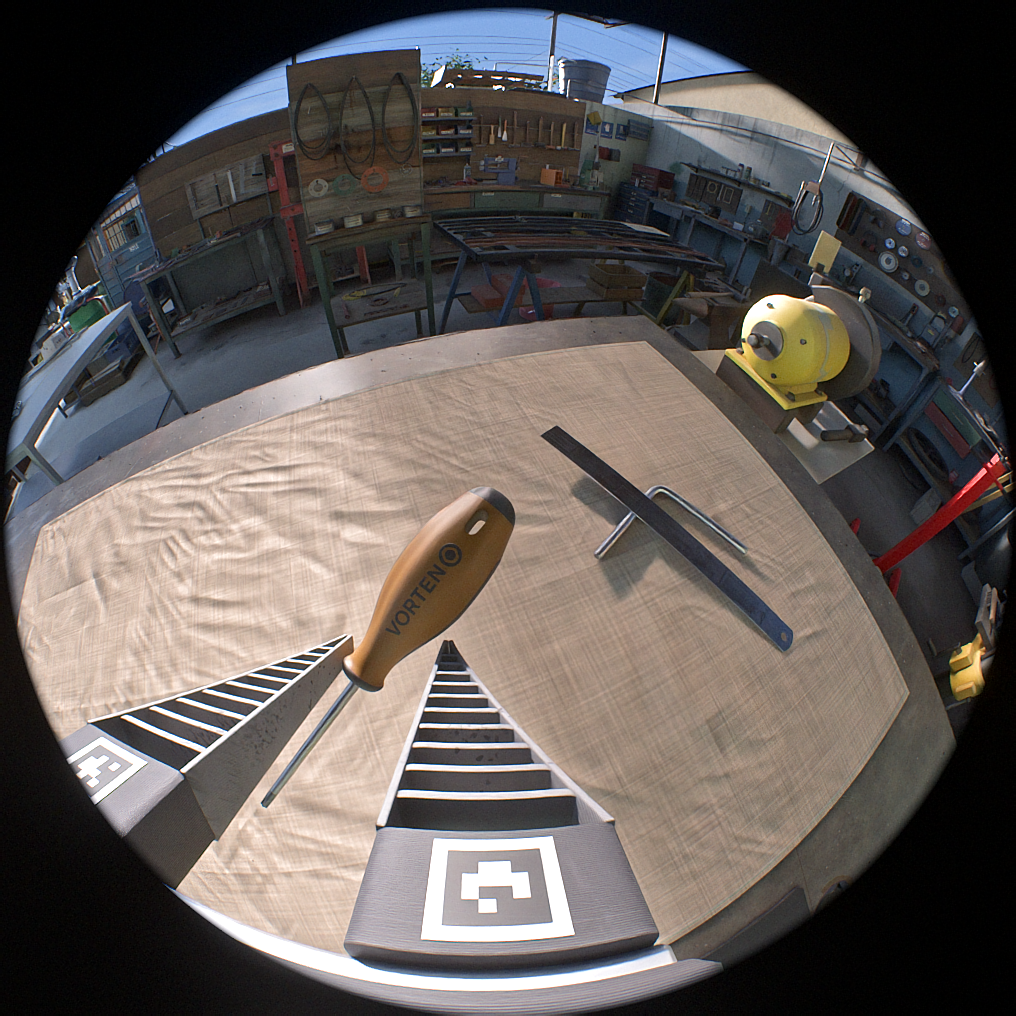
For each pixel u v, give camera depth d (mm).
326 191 1076
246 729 62
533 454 359
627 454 367
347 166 1013
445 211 2402
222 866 127
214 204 1754
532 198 2518
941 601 1237
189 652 220
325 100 716
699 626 264
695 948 111
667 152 3090
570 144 2523
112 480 318
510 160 2202
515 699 231
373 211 1217
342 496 319
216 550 277
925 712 191
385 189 1183
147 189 1250
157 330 2459
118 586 239
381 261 3106
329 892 137
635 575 289
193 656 219
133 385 2075
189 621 235
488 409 395
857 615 265
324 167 980
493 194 2393
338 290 2814
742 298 1220
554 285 2374
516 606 270
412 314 2454
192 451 347
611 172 3595
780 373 448
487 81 1862
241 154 1543
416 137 1007
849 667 234
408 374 432
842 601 275
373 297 1747
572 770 203
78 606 214
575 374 444
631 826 178
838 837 143
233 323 2556
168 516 292
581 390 425
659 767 202
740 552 305
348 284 2897
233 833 146
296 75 558
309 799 176
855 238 1723
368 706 220
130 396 1977
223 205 1811
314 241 1148
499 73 1637
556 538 305
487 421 383
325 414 383
